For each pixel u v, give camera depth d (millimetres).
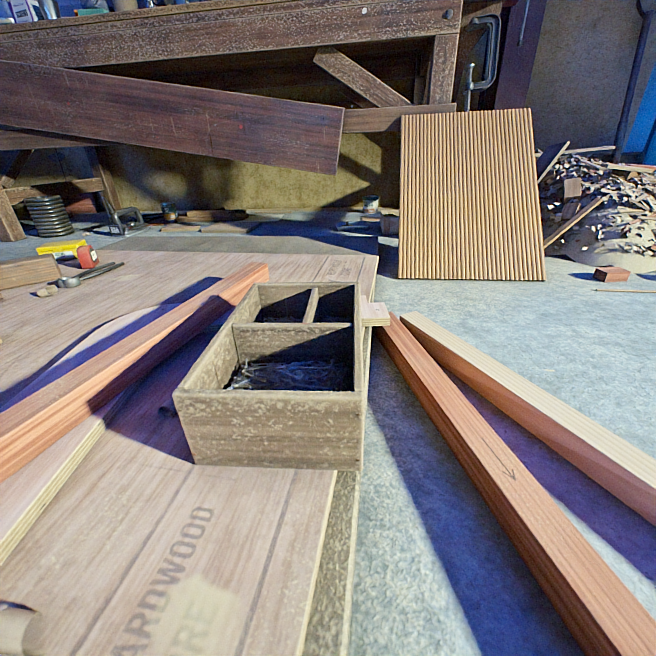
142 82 1217
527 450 447
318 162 1259
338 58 1181
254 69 1877
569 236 1150
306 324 441
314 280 868
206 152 1301
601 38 1665
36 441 364
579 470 418
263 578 269
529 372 596
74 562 286
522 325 746
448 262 1010
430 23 1073
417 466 432
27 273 911
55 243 1143
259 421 327
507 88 1651
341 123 1186
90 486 351
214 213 2005
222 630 241
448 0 1041
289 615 247
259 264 804
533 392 483
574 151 1560
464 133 1113
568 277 989
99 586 269
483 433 420
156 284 887
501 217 1024
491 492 369
